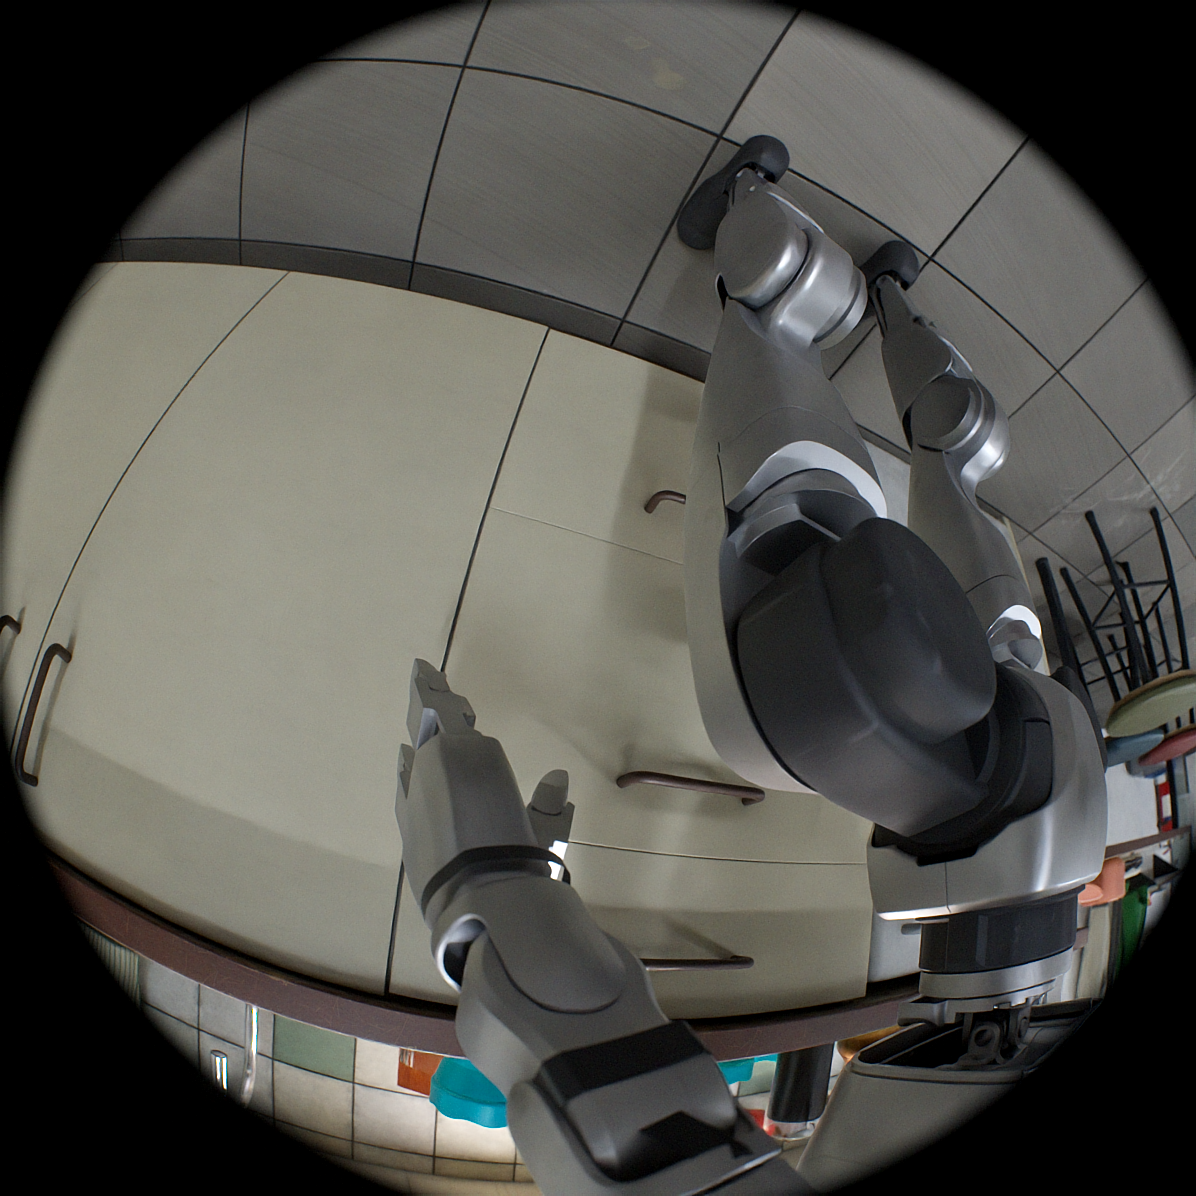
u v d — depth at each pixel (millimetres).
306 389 511
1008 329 640
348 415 515
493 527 518
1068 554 1064
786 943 429
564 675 478
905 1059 190
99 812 268
